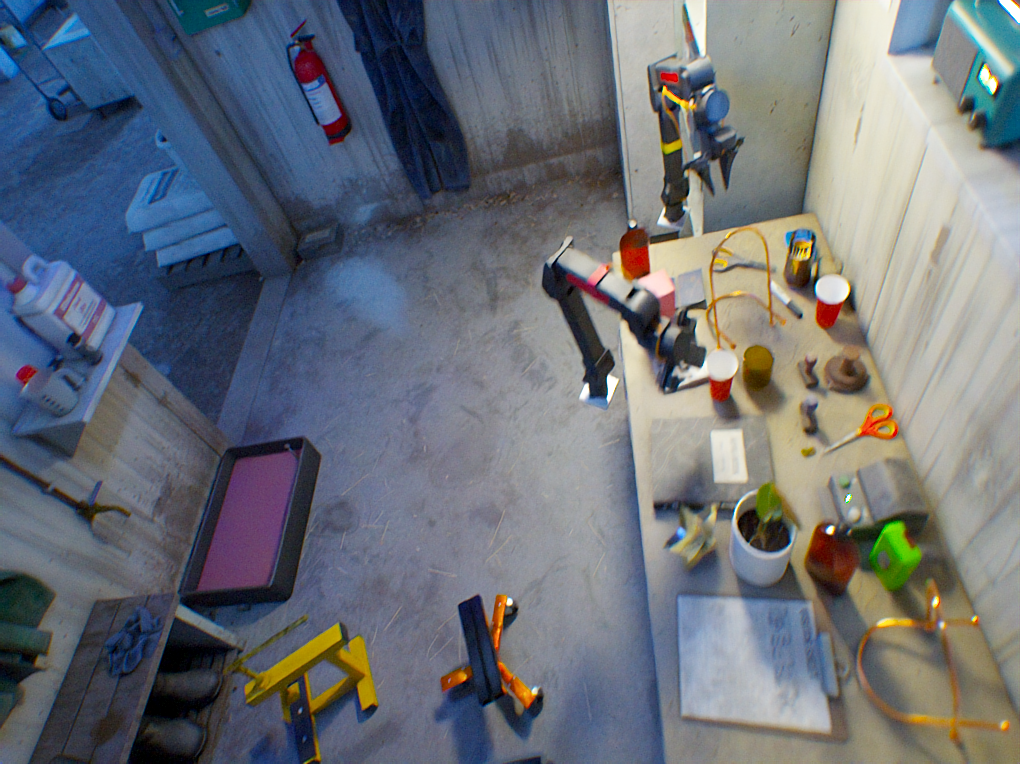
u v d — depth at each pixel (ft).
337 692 7.016
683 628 4.155
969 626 3.734
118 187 16.168
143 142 17.317
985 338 3.311
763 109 5.435
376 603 7.612
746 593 4.178
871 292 4.743
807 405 4.559
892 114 4.060
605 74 9.665
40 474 6.487
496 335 9.490
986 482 3.469
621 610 6.749
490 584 7.335
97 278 13.881
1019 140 3.351
